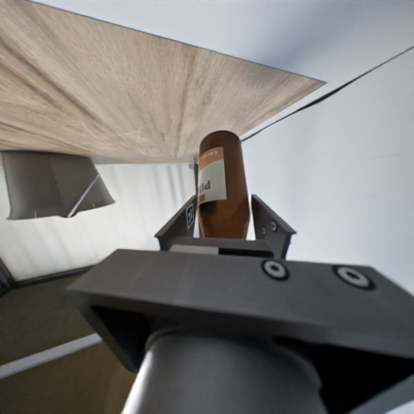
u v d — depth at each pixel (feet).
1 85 0.418
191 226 0.346
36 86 0.430
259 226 0.301
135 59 0.351
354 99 0.486
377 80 0.425
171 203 3.244
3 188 2.247
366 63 0.403
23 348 3.031
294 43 0.330
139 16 0.261
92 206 1.559
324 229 0.651
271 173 0.933
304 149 0.708
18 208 1.247
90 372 2.813
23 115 0.603
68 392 2.565
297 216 0.800
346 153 0.528
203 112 0.656
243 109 0.645
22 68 0.361
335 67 0.413
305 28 0.297
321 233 0.669
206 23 0.278
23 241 2.514
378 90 0.425
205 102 0.569
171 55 0.344
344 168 0.540
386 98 0.412
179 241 0.191
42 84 0.422
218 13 0.262
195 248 0.172
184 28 0.285
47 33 0.281
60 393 2.544
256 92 0.517
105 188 1.842
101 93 0.479
